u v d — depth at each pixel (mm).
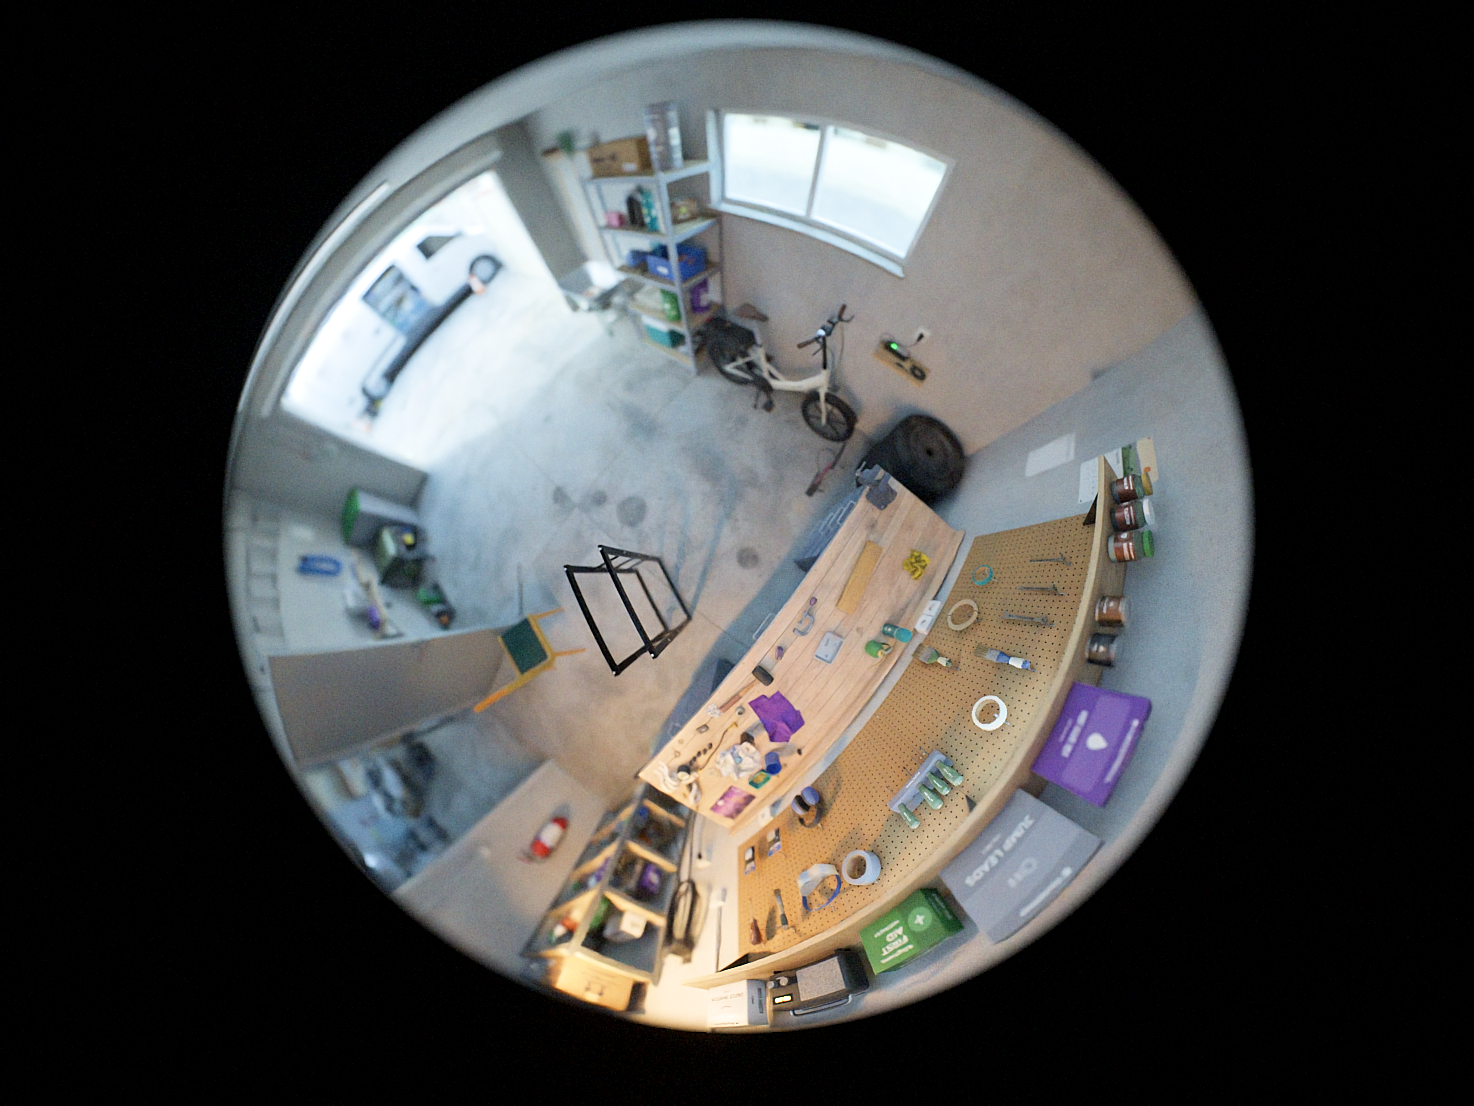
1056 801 190
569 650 1995
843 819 631
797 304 1620
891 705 928
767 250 1321
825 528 1793
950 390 1411
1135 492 297
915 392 1634
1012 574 776
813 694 1148
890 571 1261
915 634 1151
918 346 1324
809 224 1073
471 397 2515
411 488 2163
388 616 1408
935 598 1188
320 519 1020
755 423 2392
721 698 1143
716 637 2045
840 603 1195
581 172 1030
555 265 2068
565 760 1775
